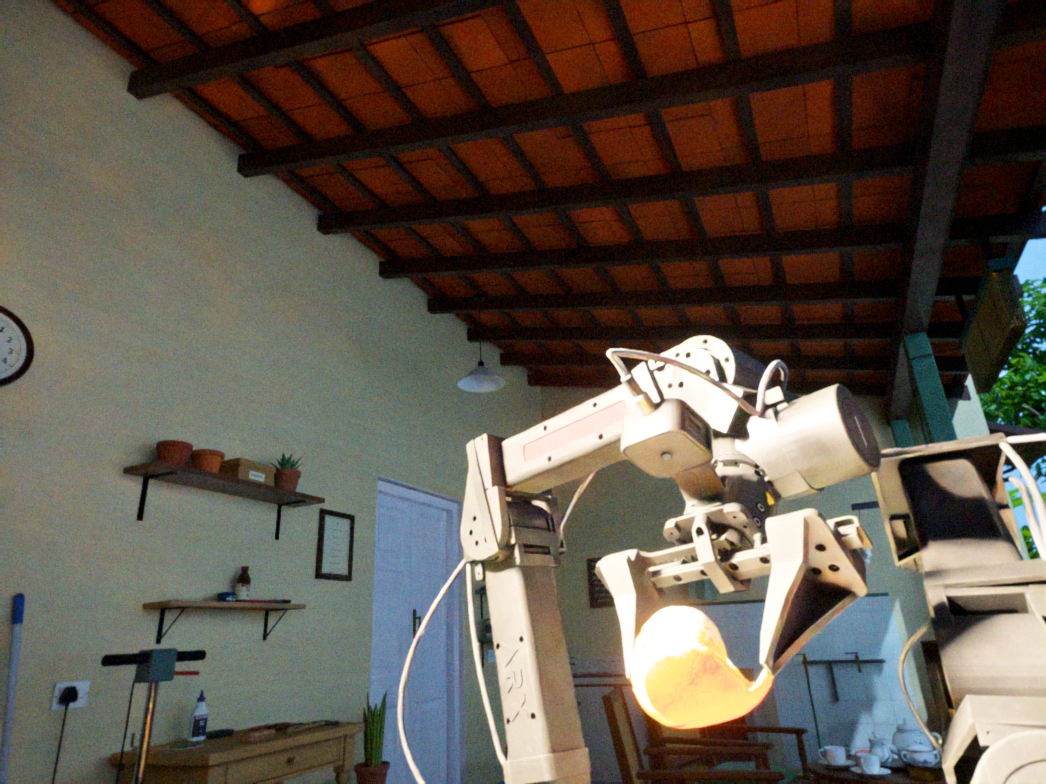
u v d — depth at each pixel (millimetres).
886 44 2120
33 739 2184
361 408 4050
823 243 3236
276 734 2613
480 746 4538
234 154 3496
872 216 3159
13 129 2500
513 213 3402
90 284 2643
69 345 2521
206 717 2610
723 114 2670
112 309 2705
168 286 2966
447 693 4472
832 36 2229
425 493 4614
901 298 3407
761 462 456
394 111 2993
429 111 2950
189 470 2647
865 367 4674
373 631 3824
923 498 497
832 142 2725
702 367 496
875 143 2691
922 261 2921
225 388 3140
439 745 4310
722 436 495
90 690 2362
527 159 3141
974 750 339
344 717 3437
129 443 2659
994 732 313
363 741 3530
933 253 2863
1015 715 315
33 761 2174
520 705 562
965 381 5060
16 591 2214
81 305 2593
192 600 2778
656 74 2519
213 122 3346
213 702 2780
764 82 2283
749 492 435
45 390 2413
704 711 325
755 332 4475
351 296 4179
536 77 2645
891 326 4117
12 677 2098
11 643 2140
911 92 2409
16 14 2602
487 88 2743
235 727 2852
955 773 335
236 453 3125
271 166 3371
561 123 2662
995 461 534
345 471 3804
